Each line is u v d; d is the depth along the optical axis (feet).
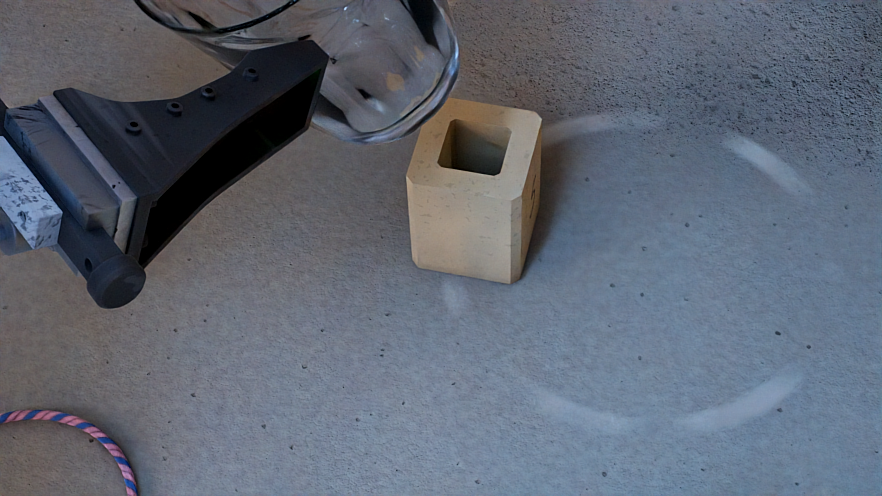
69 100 1.370
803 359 1.971
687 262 2.055
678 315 2.011
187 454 1.923
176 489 1.898
